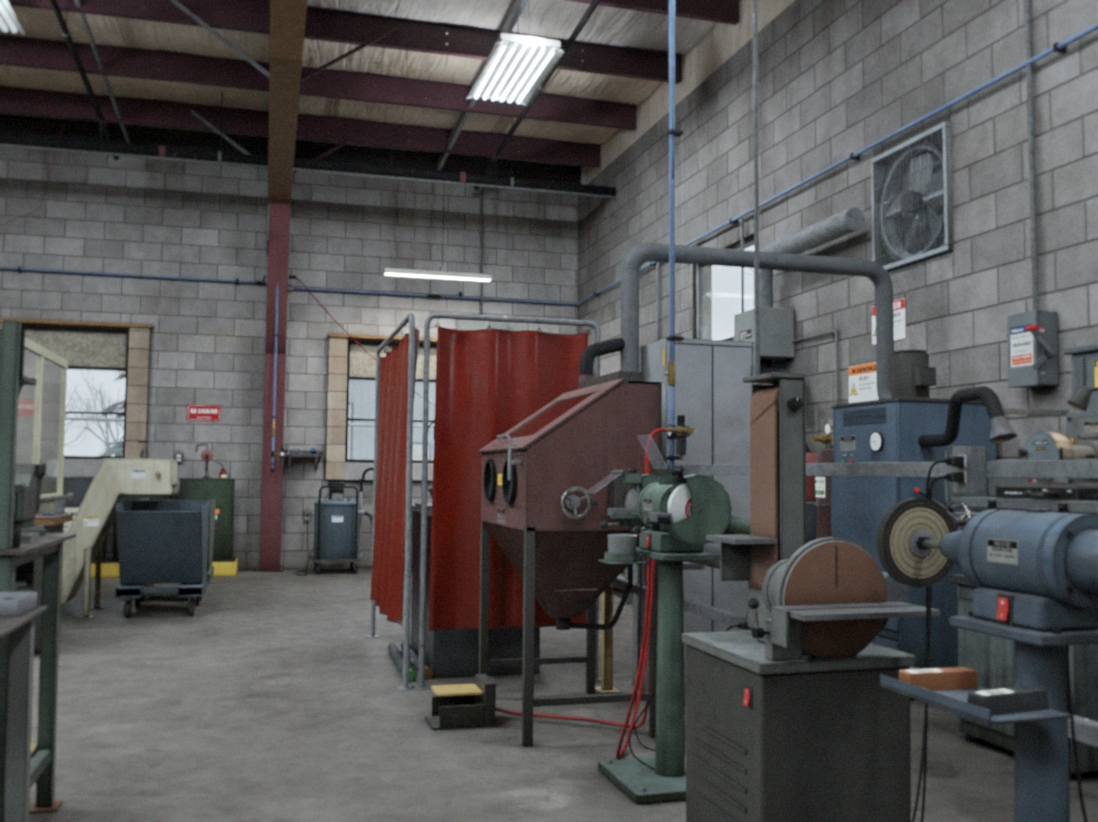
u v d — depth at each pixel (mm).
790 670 2529
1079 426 4234
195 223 11355
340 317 11739
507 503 4388
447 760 3894
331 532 10915
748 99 8166
